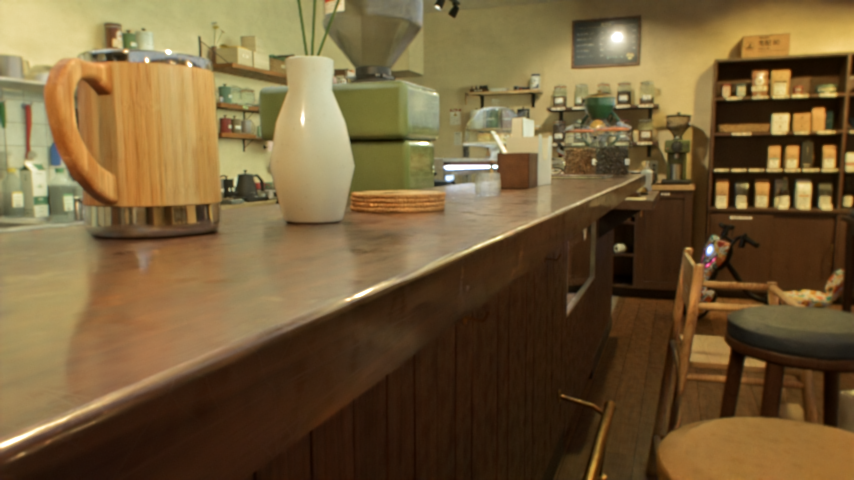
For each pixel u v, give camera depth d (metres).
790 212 5.014
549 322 2.079
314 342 0.197
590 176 1.688
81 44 3.211
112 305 0.211
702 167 5.465
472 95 5.991
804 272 5.044
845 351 1.314
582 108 5.532
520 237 0.455
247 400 0.166
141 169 0.389
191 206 0.406
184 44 3.872
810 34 5.095
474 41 6.011
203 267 0.287
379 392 0.875
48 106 0.349
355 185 1.219
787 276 5.088
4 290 0.237
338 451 0.770
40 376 0.141
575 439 2.606
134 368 0.146
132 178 0.388
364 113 1.174
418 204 0.594
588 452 2.490
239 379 0.163
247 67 4.032
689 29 5.383
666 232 5.143
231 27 4.269
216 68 3.977
